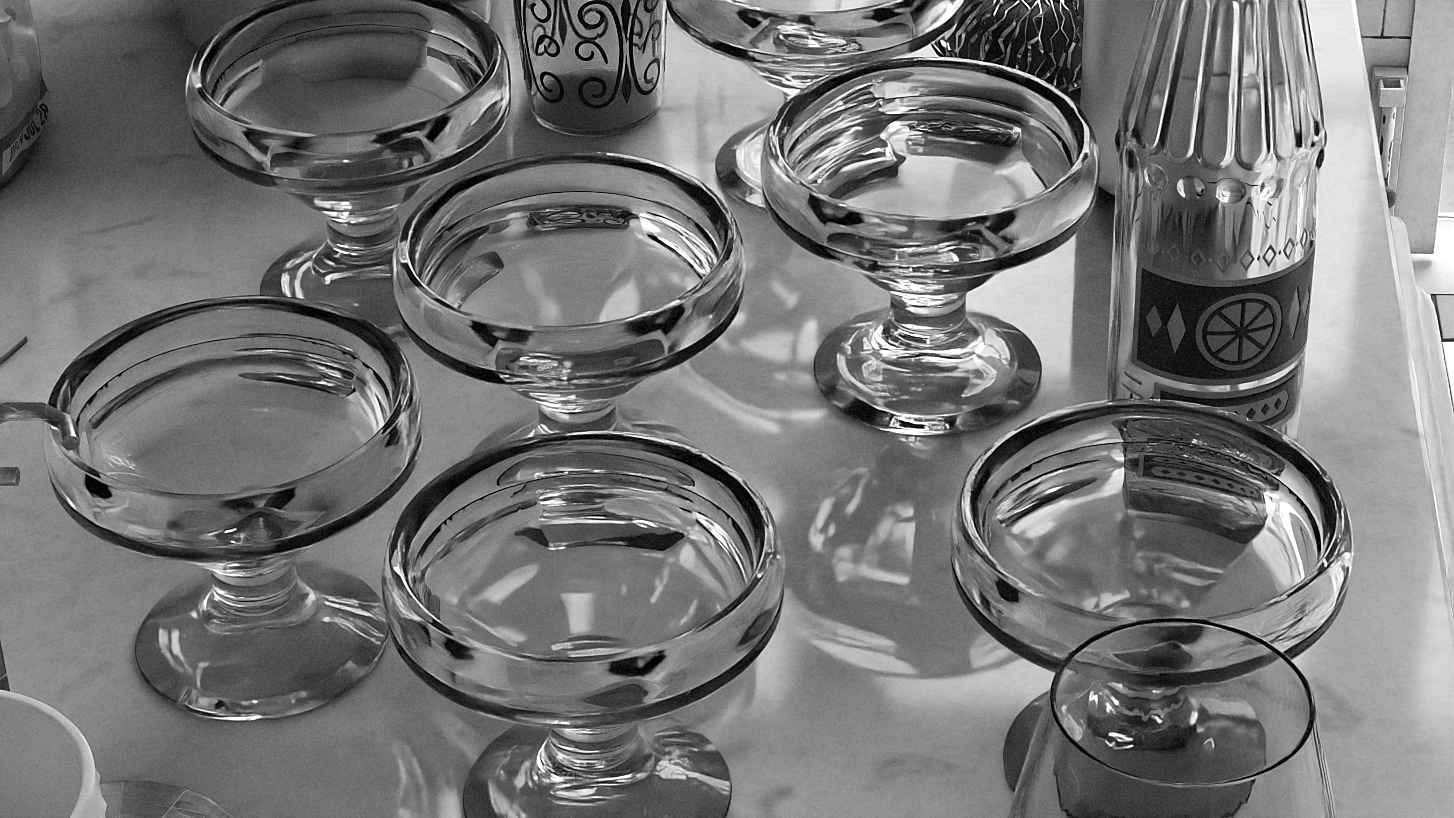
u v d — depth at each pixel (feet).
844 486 3.222
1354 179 3.663
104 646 3.049
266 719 2.957
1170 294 2.977
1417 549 3.119
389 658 3.025
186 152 3.774
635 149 3.754
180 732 2.948
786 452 3.271
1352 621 3.034
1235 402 3.029
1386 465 3.228
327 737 2.937
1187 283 2.962
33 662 3.033
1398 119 8.633
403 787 2.880
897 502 3.199
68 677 3.014
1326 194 3.639
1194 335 2.990
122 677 3.012
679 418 3.322
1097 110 3.577
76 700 2.987
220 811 2.835
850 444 3.279
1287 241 2.951
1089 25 3.547
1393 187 8.749
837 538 3.155
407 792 2.875
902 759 2.894
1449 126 9.552
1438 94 8.625
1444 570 3.094
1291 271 2.974
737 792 2.864
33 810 2.430
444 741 2.929
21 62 3.660
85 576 3.136
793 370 3.387
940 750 2.902
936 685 2.974
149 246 3.611
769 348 3.420
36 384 3.400
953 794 2.855
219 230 3.635
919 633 3.035
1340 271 3.512
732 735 2.926
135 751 2.928
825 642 3.028
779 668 2.999
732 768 2.890
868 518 3.179
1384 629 3.023
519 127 3.801
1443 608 3.046
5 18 3.616
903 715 2.942
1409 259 3.842
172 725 2.956
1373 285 3.489
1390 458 3.237
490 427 3.318
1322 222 3.592
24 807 2.432
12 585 3.127
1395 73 8.576
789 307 3.482
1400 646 3.003
